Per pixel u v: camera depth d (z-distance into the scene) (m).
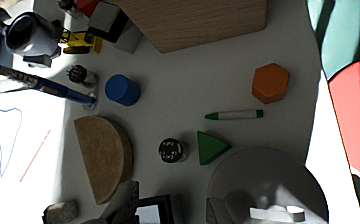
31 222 0.349
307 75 0.260
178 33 0.285
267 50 0.283
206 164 0.262
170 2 0.229
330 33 0.728
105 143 0.301
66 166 0.351
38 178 0.365
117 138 0.298
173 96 0.314
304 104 0.254
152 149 0.306
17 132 0.408
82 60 0.394
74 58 0.402
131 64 0.354
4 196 0.381
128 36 0.331
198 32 0.286
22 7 0.498
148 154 0.307
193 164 0.282
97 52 0.378
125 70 0.355
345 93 0.423
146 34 0.282
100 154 0.299
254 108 0.272
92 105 0.356
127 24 0.319
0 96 0.450
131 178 0.307
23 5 0.498
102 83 0.365
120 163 0.288
